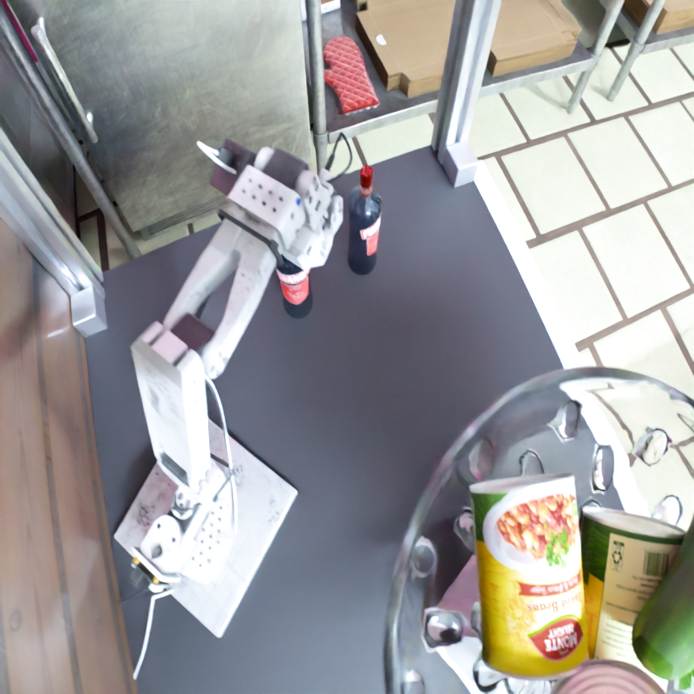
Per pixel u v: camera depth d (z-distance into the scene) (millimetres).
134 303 631
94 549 481
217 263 354
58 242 520
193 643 489
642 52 1530
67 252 538
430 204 671
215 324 617
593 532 305
